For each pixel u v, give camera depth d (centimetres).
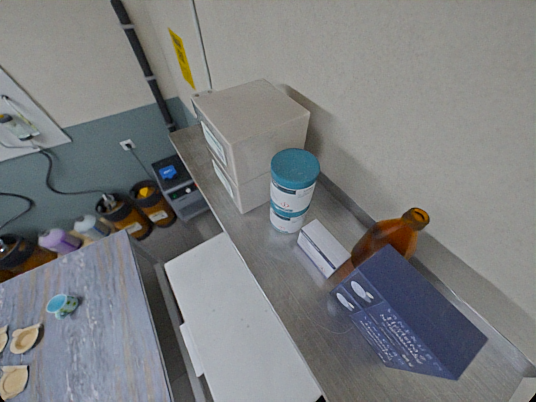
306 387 92.5
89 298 119.9
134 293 121.6
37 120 136.9
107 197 191.5
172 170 182.9
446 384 32.5
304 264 43.7
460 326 23.9
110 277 126.9
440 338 23.2
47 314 115.1
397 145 33.7
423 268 40.0
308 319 37.6
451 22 22.5
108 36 129.7
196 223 237.2
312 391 91.8
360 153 40.9
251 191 46.2
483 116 23.6
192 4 71.6
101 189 194.2
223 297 114.5
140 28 135.1
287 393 91.3
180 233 229.5
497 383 32.6
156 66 153.3
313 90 43.8
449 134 27.0
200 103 40.6
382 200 41.4
